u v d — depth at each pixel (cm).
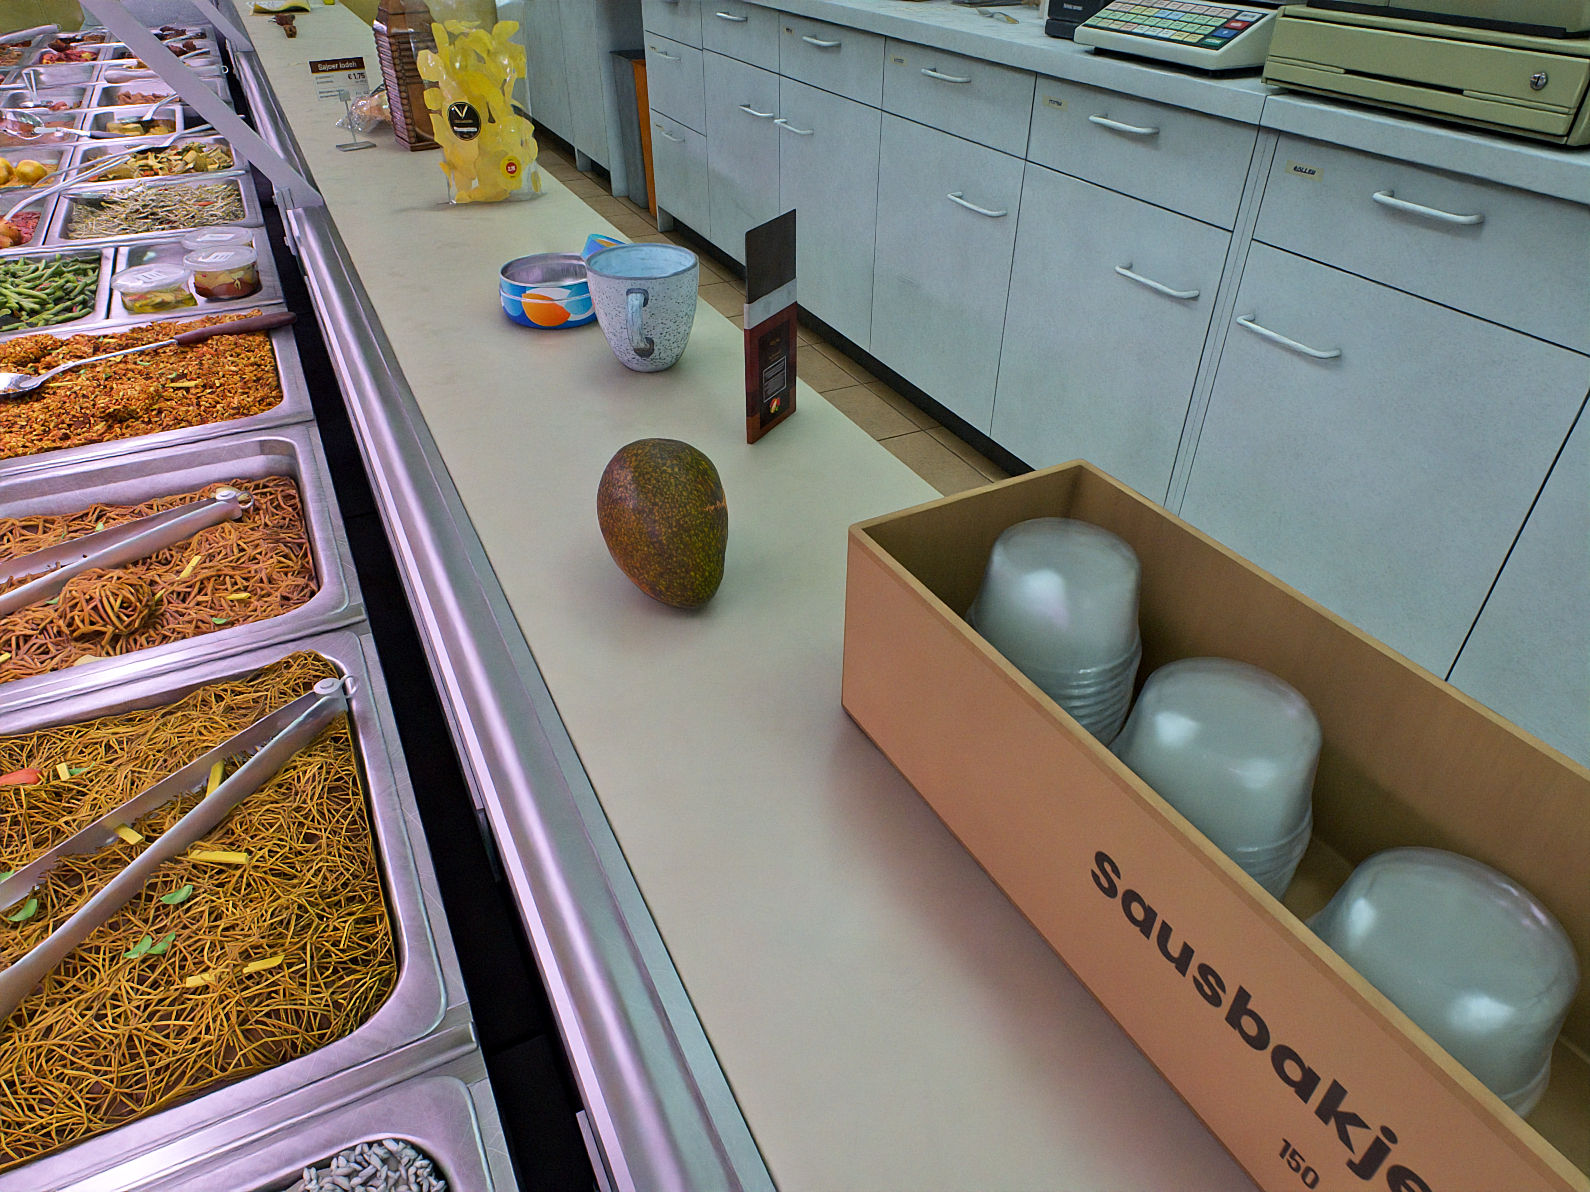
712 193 338.5
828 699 50.6
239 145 115.2
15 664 69.2
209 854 51.4
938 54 212.3
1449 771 36.3
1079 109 180.6
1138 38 164.2
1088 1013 36.8
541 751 48.3
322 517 79.6
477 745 51.8
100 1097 42.3
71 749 59.2
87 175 159.7
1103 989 36.3
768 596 57.7
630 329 75.1
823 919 40.0
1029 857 38.3
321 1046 44.8
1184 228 166.6
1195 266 166.6
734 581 58.9
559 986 40.7
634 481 53.5
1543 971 29.8
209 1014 44.1
